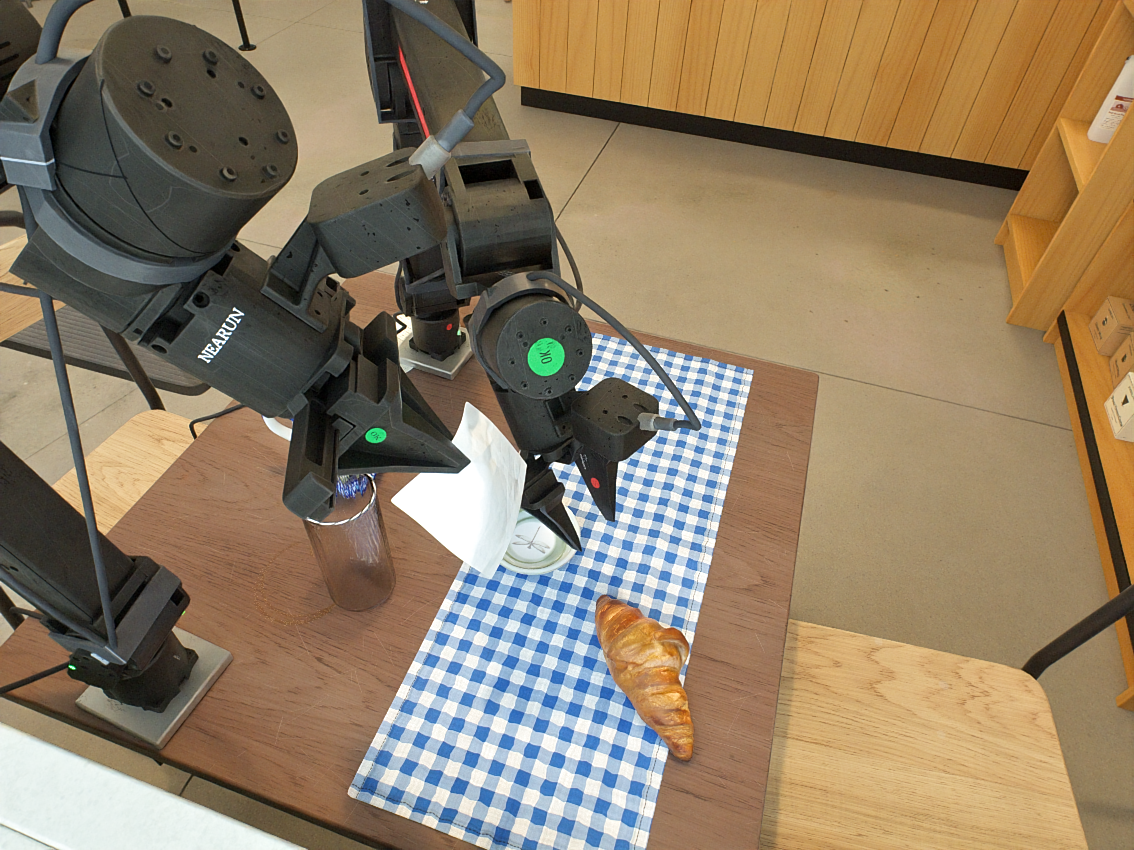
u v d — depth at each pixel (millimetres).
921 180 2913
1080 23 2434
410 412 346
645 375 949
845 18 2637
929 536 1701
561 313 445
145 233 235
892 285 2401
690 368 961
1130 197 1936
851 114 2845
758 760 618
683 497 810
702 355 982
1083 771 1342
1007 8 2469
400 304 898
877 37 2645
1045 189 2428
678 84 2976
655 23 2849
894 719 936
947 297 2364
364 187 282
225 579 723
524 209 478
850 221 2676
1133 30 2079
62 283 261
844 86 2787
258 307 290
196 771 602
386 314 356
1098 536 1704
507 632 691
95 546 450
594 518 785
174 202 224
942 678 977
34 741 484
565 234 2555
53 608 472
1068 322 2091
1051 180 2404
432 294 847
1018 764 902
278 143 246
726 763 616
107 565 523
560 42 3012
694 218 2656
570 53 3029
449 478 388
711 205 2725
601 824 579
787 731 921
